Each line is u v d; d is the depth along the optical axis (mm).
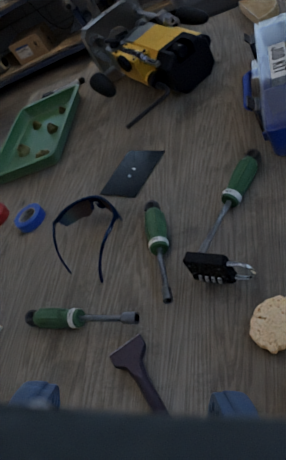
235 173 673
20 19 4052
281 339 493
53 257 797
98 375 590
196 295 601
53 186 954
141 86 1063
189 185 751
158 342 581
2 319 754
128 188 820
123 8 1062
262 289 559
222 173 732
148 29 973
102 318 627
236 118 810
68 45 3538
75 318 642
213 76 942
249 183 668
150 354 574
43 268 790
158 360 563
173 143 850
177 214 720
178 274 639
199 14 1000
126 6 1061
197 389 513
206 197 714
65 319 649
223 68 945
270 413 456
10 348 699
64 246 803
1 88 4222
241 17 1066
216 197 703
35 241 855
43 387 132
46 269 785
